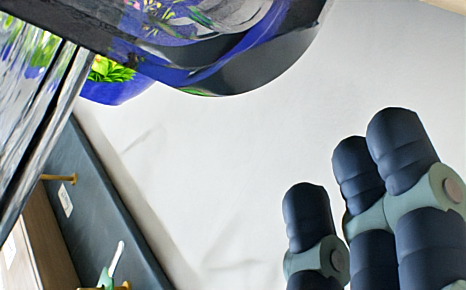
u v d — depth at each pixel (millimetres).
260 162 348
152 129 473
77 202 536
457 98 248
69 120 611
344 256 121
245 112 373
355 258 107
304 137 321
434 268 84
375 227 108
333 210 291
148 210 446
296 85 338
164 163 443
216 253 361
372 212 109
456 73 252
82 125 605
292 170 323
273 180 334
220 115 396
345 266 120
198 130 415
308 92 328
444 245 86
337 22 322
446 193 92
